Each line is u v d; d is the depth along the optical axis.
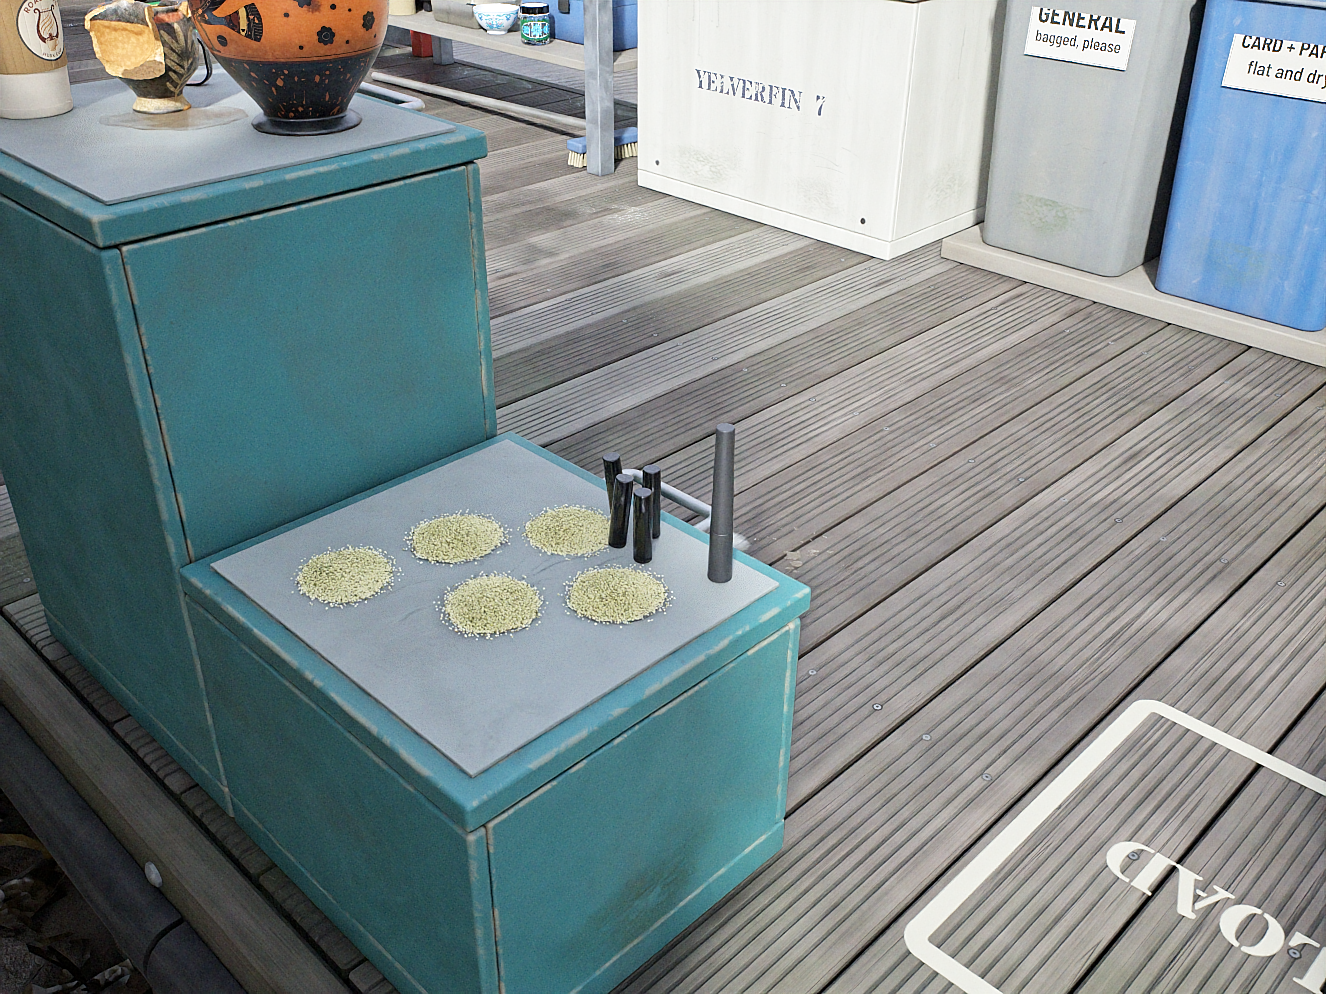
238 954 1.084
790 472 1.793
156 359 0.966
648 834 0.981
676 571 1.037
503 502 1.131
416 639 0.953
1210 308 2.242
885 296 2.398
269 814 1.105
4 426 1.260
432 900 0.903
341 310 1.071
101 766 1.261
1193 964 1.065
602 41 2.909
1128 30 2.160
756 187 2.734
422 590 1.010
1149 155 2.248
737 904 1.114
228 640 1.015
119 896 1.208
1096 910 1.113
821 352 2.160
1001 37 2.553
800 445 1.866
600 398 1.996
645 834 0.978
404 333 1.129
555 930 0.935
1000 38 2.552
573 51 3.083
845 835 1.187
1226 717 1.340
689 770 0.991
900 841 1.181
